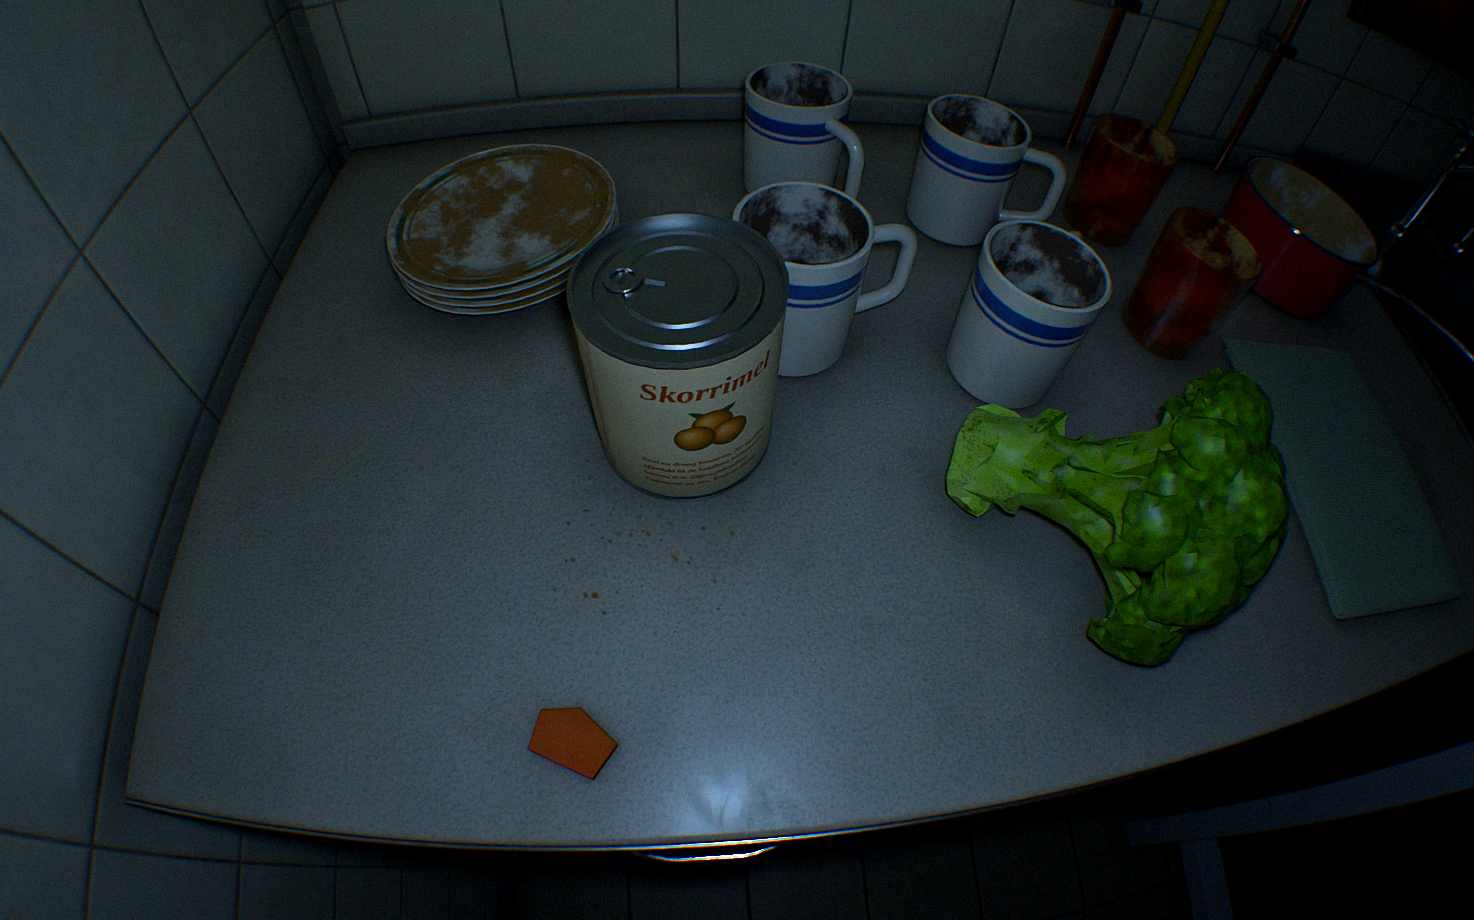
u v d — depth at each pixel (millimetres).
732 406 306
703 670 317
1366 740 1106
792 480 378
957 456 345
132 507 309
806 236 410
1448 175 533
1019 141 453
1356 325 504
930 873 1006
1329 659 324
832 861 1016
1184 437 246
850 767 294
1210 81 555
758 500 370
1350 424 413
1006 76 566
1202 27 483
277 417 383
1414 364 485
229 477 357
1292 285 472
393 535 345
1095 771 293
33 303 228
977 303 372
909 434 400
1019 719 308
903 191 538
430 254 421
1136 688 317
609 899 962
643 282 298
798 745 299
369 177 529
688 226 322
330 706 291
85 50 232
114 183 279
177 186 339
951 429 404
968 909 970
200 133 355
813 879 998
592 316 286
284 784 266
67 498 255
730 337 282
